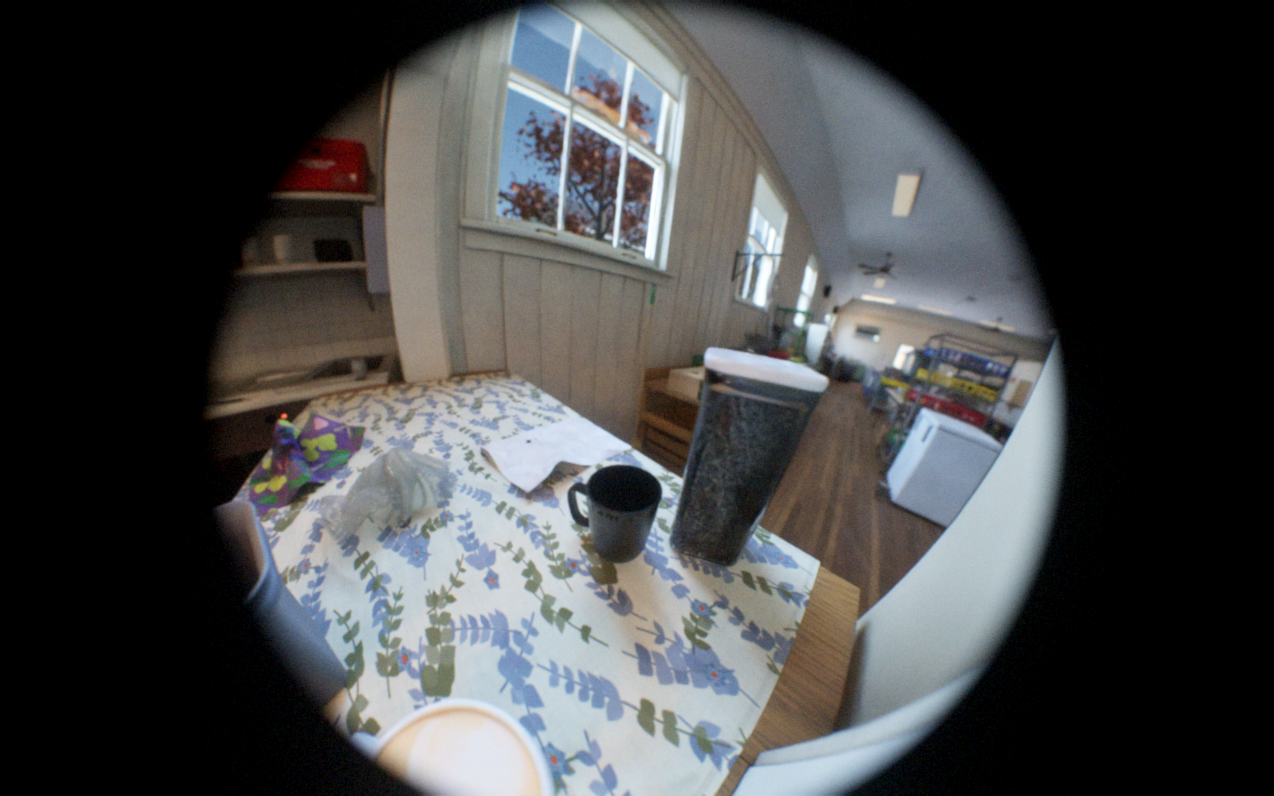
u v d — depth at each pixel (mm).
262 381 699
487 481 367
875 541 1354
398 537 244
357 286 1088
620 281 1342
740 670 170
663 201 1353
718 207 1661
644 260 1446
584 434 543
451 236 741
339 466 319
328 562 186
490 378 879
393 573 203
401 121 416
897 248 3632
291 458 249
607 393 1608
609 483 289
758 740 120
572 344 1290
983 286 3353
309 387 703
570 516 327
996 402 1359
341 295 1042
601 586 240
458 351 915
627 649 185
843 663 166
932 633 122
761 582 255
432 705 89
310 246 827
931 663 104
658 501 234
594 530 245
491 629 182
